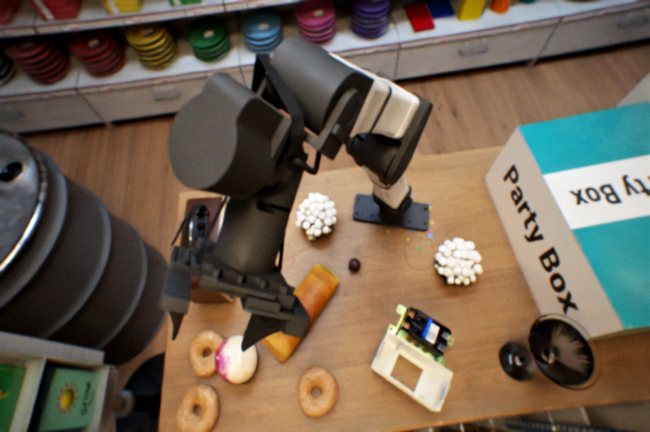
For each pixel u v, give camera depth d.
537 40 2.097
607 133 0.711
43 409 0.822
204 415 0.676
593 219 0.631
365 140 0.496
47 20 1.728
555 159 0.692
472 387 0.694
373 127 0.376
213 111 0.210
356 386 0.707
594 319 0.603
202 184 0.211
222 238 0.283
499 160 0.817
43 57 1.865
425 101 0.442
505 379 0.697
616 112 0.732
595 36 2.139
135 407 1.292
